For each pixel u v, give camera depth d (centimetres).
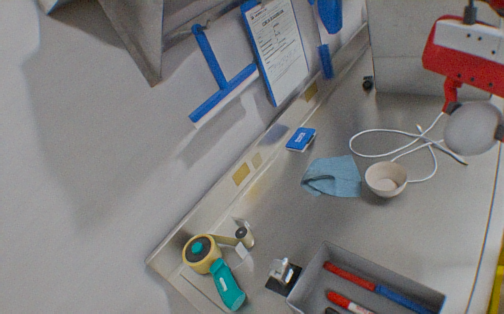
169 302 76.7
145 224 66.0
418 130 78.1
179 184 71.3
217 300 61.2
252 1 69.5
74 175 51.5
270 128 89.7
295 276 58.6
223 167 82.1
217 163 79.9
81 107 50.0
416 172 67.7
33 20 40.3
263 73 78.6
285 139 97.1
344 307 49.4
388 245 56.8
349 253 51.5
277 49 80.8
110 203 58.3
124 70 54.7
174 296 77.8
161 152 65.4
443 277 47.8
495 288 90.3
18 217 44.8
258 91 86.8
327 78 100.6
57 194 49.6
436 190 61.8
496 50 20.9
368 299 50.0
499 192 54.6
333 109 101.2
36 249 48.0
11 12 37.2
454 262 48.9
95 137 53.2
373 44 88.1
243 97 82.3
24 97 42.3
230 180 80.4
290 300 50.0
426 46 33.4
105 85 52.5
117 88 54.5
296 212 72.1
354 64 121.8
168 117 64.8
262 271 62.9
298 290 51.5
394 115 86.8
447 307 43.8
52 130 46.9
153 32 46.8
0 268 43.1
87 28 47.5
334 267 55.9
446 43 25.8
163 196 68.4
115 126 55.8
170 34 59.6
